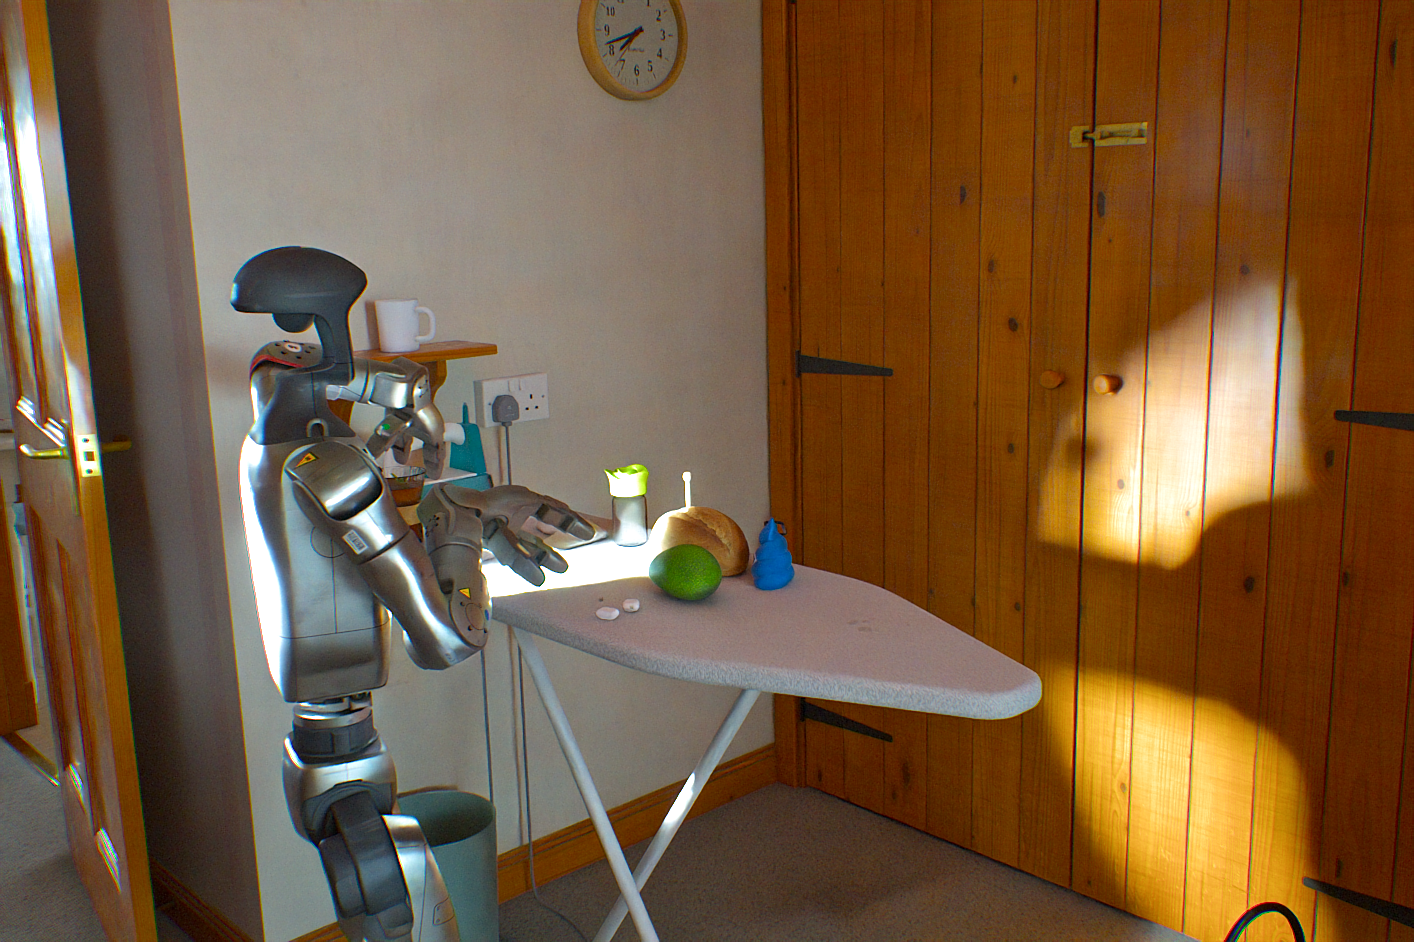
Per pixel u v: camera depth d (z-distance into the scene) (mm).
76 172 2450
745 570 1793
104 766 2372
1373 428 2109
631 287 2745
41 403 2368
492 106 2467
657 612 1621
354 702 1518
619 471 1911
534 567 1559
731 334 2953
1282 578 2254
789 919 2612
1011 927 2563
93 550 2108
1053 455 2541
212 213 2143
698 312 2879
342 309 1424
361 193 2313
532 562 1559
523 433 2610
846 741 3059
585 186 2633
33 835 3051
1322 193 2109
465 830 2519
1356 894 2245
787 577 1709
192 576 2350
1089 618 2540
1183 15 2226
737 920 2614
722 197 2882
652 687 2930
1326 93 2081
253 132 2171
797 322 2963
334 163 2273
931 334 2704
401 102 2342
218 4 2107
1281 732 2298
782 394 3008
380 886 1438
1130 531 2448
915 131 2655
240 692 2282
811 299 2925
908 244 2711
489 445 2560
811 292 2921
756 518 3083
